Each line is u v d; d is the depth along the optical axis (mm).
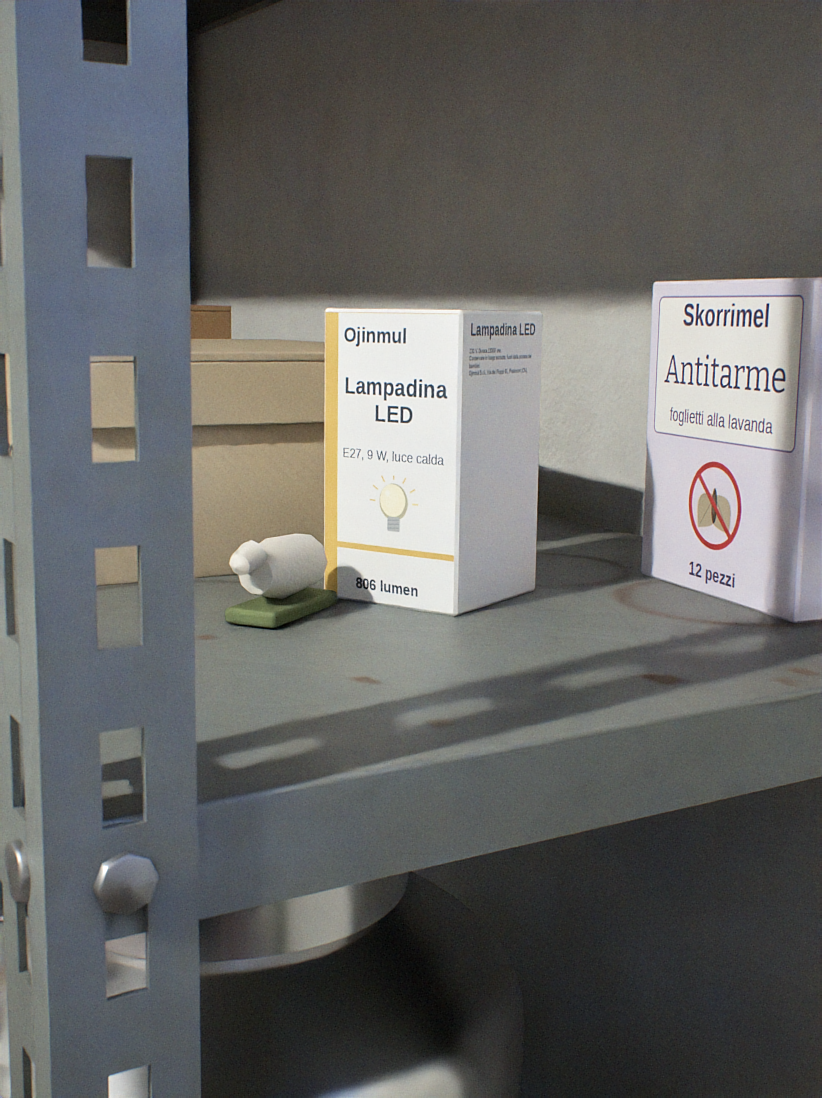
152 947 310
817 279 486
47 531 283
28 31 266
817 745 421
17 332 280
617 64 717
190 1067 320
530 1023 854
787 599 509
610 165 728
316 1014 472
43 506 282
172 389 293
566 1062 824
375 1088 460
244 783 327
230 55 1116
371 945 502
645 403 718
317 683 416
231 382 565
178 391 293
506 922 868
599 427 752
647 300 711
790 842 654
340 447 528
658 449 581
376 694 405
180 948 314
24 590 290
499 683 419
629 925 763
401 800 343
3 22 272
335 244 990
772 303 507
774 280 506
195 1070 321
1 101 277
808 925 648
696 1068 724
